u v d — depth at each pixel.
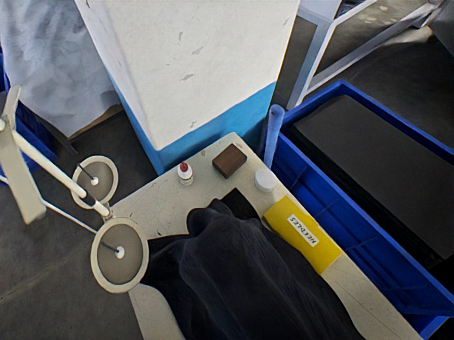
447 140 1.359
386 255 0.768
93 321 1.205
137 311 0.649
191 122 0.782
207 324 0.593
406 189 0.775
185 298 0.634
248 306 0.459
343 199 0.809
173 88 0.628
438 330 0.940
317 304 0.512
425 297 0.705
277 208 0.689
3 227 1.595
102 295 1.261
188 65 0.598
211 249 0.522
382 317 0.551
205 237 0.539
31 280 1.372
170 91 0.630
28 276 1.388
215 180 0.811
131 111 0.984
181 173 0.774
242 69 0.723
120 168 1.674
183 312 0.618
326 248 0.613
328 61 1.849
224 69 0.680
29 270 1.406
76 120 1.478
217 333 0.578
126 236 0.565
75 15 1.559
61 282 1.335
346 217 0.858
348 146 0.890
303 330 0.421
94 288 1.287
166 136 0.765
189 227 0.655
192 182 0.823
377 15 2.024
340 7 1.028
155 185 0.844
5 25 1.740
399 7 2.027
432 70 1.628
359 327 0.550
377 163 0.837
